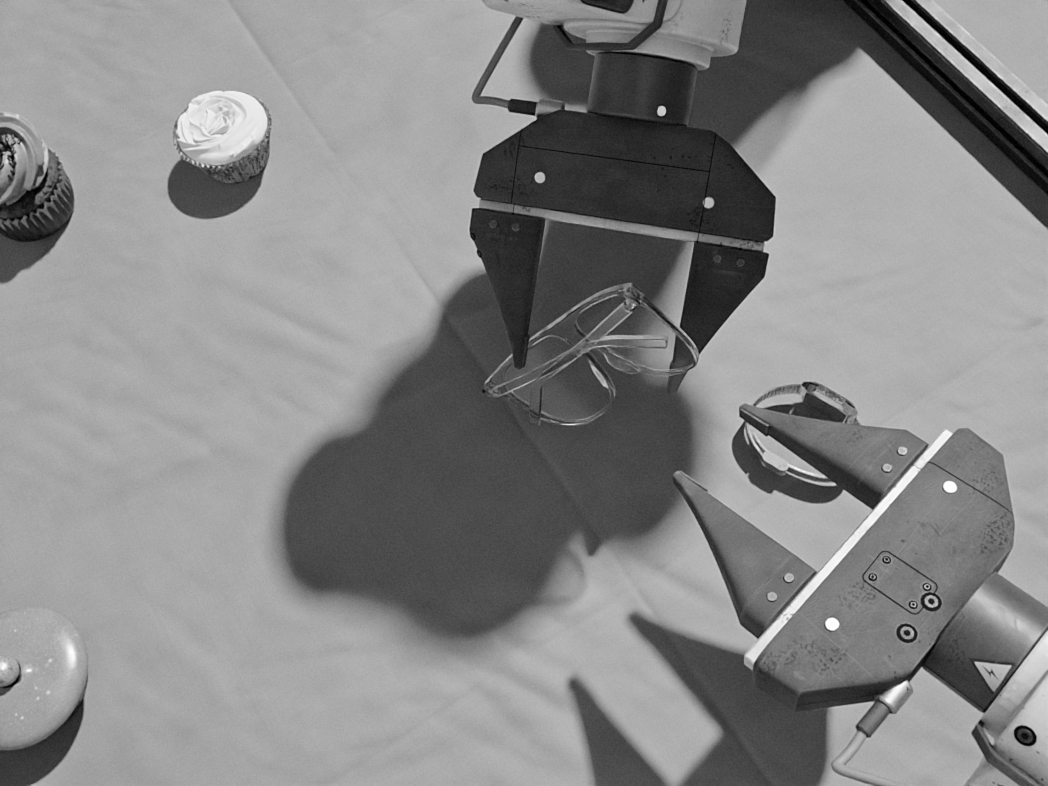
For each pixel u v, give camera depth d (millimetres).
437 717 605
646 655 614
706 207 532
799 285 710
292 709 611
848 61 787
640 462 663
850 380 680
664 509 650
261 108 749
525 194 545
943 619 445
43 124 801
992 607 434
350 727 605
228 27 832
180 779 598
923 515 470
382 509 659
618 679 609
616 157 535
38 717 575
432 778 591
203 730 608
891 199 735
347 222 750
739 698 601
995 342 686
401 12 830
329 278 731
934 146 752
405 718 606
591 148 536
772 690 455
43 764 605
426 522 654
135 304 730
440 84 798
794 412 672
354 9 833
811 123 766
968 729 588
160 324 723
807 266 716
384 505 660
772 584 468
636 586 631
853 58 788
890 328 694
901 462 491
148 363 710
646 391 684
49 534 663
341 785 592
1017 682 417
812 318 700
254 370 704
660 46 508
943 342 688
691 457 663
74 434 691
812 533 639
